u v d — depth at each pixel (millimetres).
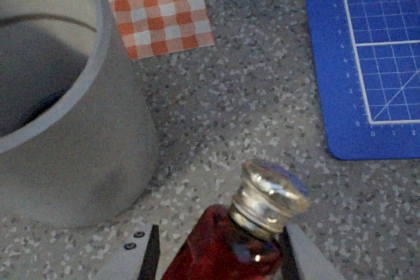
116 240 179
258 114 203
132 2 238
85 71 102
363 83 204
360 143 190
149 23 231
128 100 130
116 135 129
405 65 208
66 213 151
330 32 219
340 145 190
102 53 105
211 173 191
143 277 100
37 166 108
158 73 217
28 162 104
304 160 191
